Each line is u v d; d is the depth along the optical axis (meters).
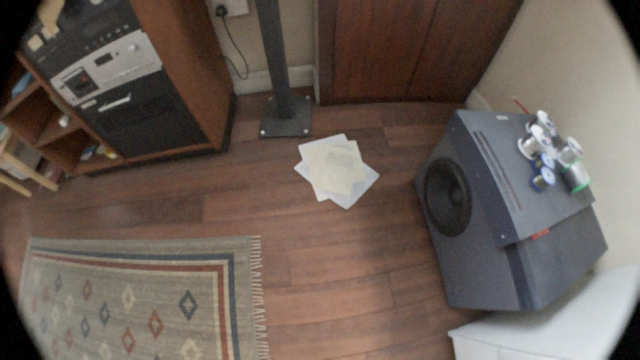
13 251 0.496
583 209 0.341
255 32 0.798
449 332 0.527
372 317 0.578
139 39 0.351
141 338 0.479
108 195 0.763
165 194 0.777
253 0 0.664
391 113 1.010
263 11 0.507
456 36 0.698
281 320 0.571
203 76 0.647
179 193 0.781
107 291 0.541
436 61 0.822
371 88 0.952
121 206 0.739
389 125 0.968
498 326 0.415
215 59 0.748
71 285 0.514
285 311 0.586
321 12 0.605
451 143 0.530
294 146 0.900
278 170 0.839
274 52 0.642
